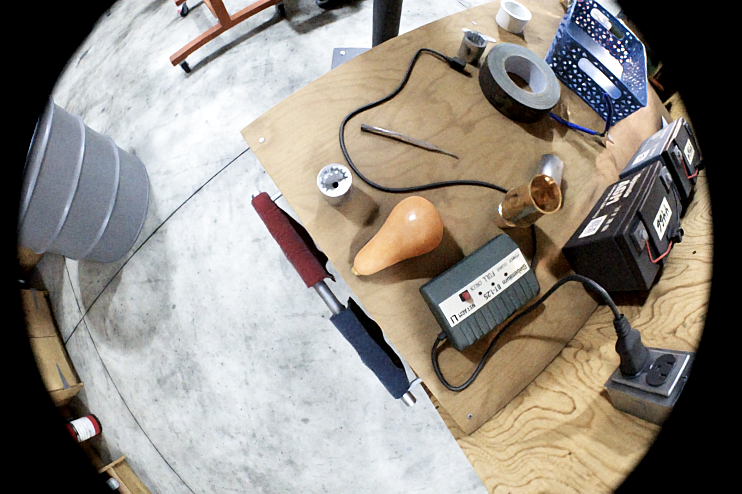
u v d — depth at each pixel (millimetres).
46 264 1291
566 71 420
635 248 265
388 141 429
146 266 1301
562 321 399
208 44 1467
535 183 320
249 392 1236
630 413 179
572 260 395
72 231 853
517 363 392
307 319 1280
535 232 410
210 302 1284
